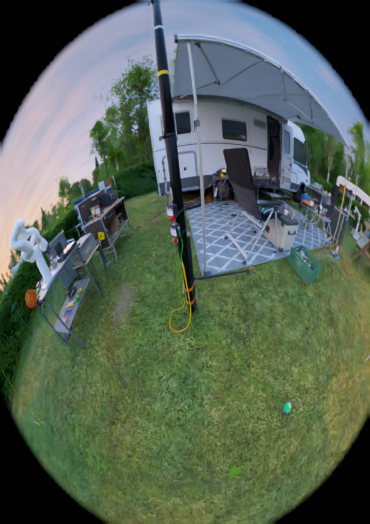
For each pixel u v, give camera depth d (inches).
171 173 22.12
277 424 16.52
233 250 70.61
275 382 25.24
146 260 75.23
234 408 23.93
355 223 69.39
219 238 80.98
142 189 245.64
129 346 39.16
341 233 53.99
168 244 83.72
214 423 22.23
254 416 20.78
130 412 24.49
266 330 36.82
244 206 61.17
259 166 114.62
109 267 76.74
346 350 15.53
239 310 45.23
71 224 113.67
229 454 15.34
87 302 56.46
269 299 45.54
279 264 57.66
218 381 30.22
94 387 27.21
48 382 20.08
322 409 10.62
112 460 11.73
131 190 242.68
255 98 55.17
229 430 20.17
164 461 15.22
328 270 46.23
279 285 48.00
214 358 35.23
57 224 85.40
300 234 76.52
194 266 65.72
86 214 62.54
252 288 50.82
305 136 258.26
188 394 28.05
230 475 10.62
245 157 37.48
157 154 102.12
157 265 70.34
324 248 60.86
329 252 56.52
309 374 21.31
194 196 164.82
